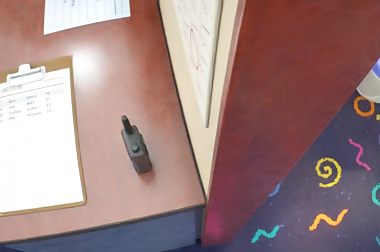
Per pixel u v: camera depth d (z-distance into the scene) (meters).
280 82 0.288
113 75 0.803
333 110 0.386
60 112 0.745
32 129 0.718
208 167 0.582
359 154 1.816
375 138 1.863
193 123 0.651
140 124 0.773
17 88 0.744
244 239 1.579
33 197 0.666
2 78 0.746
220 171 0.466
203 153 0.604
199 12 0.345
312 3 0.208
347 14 0.229
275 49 0.242
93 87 0.785
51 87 0.762
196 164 0.785
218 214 0.780
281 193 1.685
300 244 1.609
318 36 0.243
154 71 0.824
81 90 0.777
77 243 0.827
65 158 0.711
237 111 0.313
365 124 1.883
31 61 0.779
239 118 0.328
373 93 1.873
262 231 1.606
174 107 0.800
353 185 1.752
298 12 0.212
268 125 0.366
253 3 0.192
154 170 0.743
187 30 0.447
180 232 1.067
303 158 1.764
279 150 0.460
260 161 0.480
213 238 1.255
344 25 0.240
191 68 0.480
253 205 0.802
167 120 0.787
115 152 0.741
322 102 0.355
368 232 1.675
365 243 1.653
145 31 0.857
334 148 1.807
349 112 1.893
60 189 0.685
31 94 0.746
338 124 1.858
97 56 0.813
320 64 0.281
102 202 0.698
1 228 0.625
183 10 0.449
